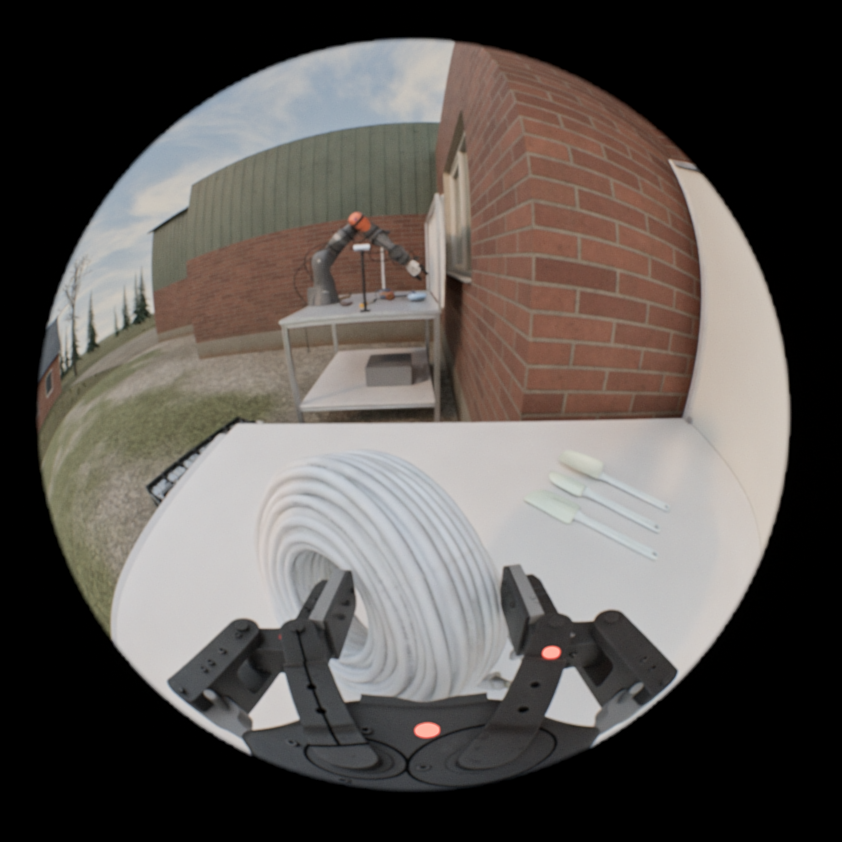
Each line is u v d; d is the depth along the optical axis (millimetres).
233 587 318
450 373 2850
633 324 639
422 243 3665
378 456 153
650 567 302
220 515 439
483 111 637
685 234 470
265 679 62
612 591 291
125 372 4712
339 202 3380
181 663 168
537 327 665
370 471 130
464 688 93
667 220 469
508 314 840
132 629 156
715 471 438
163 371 4118
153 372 4182
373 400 2079
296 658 61
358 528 119
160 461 1810
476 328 1385
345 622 99
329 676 52
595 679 52
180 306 7026
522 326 723
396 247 2067
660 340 650
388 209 3448
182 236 5959
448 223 2618
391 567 104
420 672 94
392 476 132
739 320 334
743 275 219
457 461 575
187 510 438
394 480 130
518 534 409
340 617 95
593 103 260
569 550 369
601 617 66
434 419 2130
